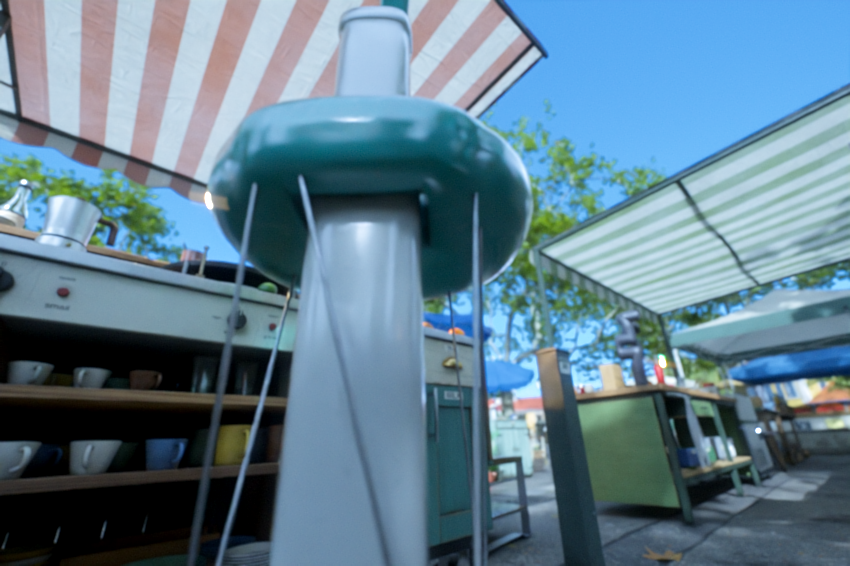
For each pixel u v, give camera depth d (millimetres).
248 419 1275
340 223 471
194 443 965
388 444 372
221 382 391
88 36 1456
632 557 1708
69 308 703
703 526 2213
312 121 432
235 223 538
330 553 334
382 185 455
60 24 1414
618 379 2809
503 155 505
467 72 1741
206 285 865
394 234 468
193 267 995
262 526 1138
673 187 2815
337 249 456
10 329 718
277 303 967
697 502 2987
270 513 1115
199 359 1006
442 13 1505
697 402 2993
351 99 447
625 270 4102
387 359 405
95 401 736
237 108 1780
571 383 1768
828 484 3609
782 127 2307
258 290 990
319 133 429
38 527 1018
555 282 10731
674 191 2853
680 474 2336
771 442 5085
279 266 647
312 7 1433
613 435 2673
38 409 810
